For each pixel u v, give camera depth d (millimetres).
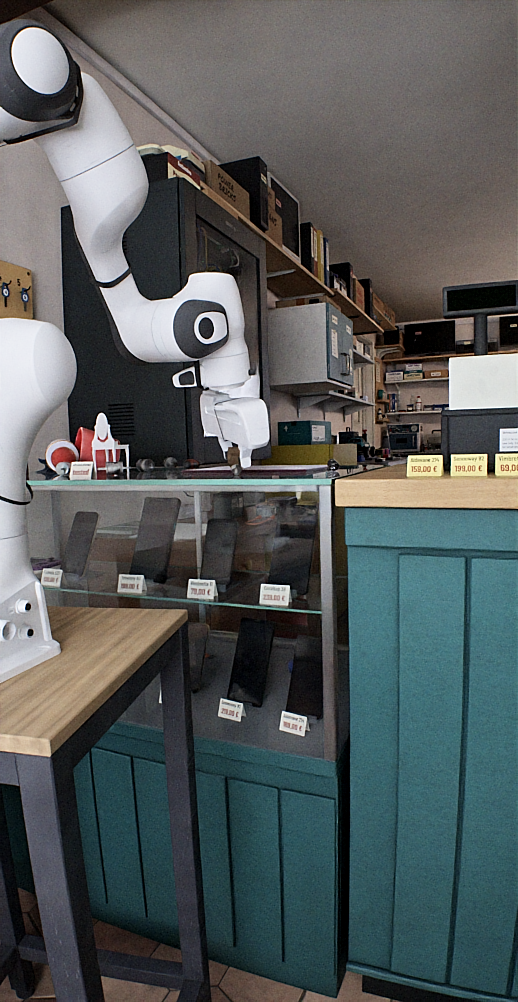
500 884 817
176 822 842
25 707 524
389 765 875
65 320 1726
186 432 1610
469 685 808
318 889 938
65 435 1753
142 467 1289
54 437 1709
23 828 1201
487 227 3561
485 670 798
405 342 6302
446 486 772
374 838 897
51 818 471
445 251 4048
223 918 1022
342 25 1707
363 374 5916
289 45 1810
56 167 690
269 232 2509
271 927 984
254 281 2089
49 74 544
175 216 1551
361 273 4577
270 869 970
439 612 814
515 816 800
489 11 1610
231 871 1010
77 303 1703
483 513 771
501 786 804
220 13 1638
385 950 911
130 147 699
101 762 1088
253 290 2090
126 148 692
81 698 543
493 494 750
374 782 887
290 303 3188
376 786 887
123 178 700
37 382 601
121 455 1699
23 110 558
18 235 1548
